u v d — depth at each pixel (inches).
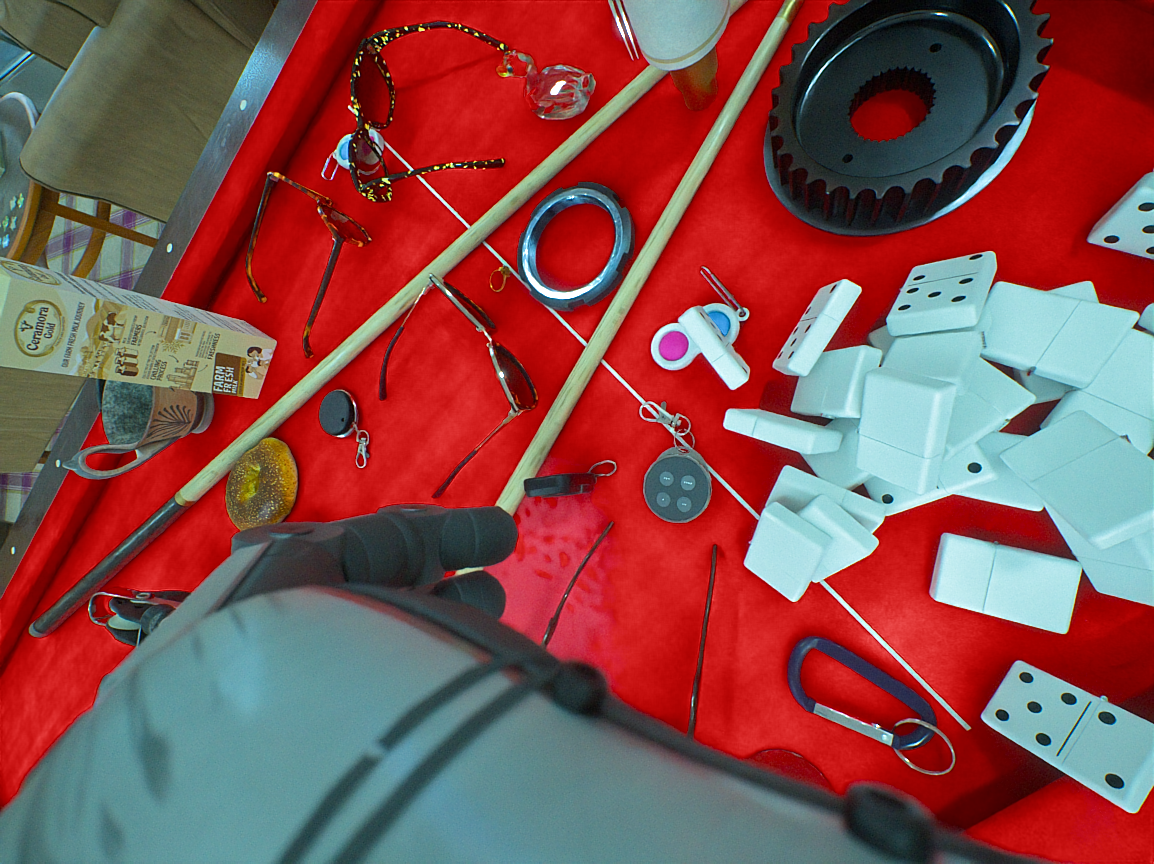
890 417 9.51
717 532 13.25
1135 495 8.01
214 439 23.71
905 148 11.14
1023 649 10.40
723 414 13.33
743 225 13.34
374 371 19.21
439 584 4.38
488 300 16.96
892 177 10.56
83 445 26.39
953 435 9.44
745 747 12.68
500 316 16.71
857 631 11.73
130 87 47.37
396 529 3.52
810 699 11.76
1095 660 9.91
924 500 10.43
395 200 19.16
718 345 11.76
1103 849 8.66
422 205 18.52
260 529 3.01
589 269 15.32
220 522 23.17
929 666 11.09
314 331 20.88
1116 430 9.21
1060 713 9.24
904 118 11.82
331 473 20.00
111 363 17.44
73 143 49.02
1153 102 9.93
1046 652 10.24
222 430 23.46
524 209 16.49
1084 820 8.78
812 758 12.01
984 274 9.80
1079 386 9.35
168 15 43.93
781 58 13.12
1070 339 9.32
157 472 25.83
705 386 13.58
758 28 13.42
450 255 17.07
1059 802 8.97
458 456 17.20
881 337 11.37
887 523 11.57
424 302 18.24
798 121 12.15
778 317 12.84
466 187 17.63
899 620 11.37
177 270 23.08
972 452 9.87
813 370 11.72
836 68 11.84
